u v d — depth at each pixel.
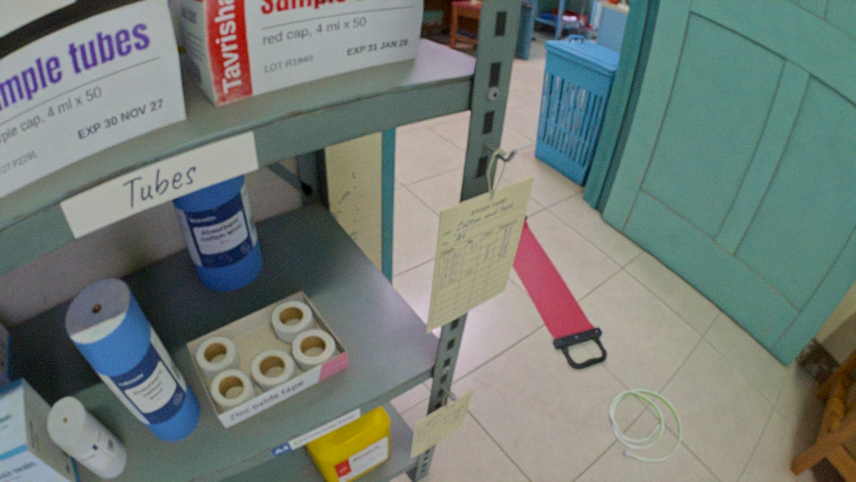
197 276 0.616
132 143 0.201
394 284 1.312
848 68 0.548
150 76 0.192
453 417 0.635
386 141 0.800
